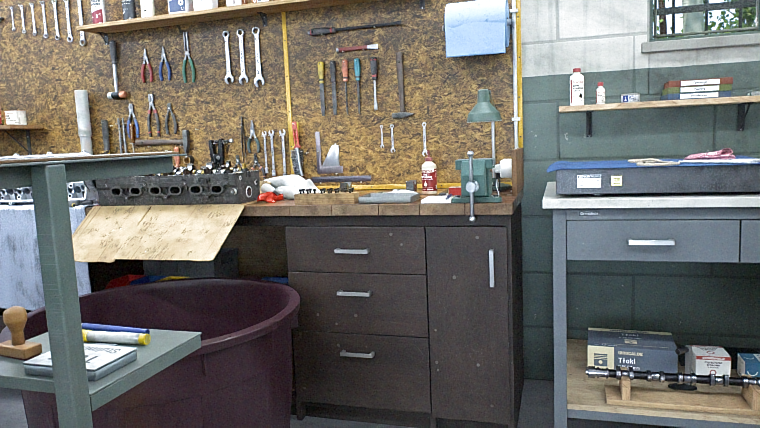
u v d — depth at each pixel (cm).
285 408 193.6
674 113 237.1
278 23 280.2
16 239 262.8
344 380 227.9
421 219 212.7
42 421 163.5
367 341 223.0
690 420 183.3
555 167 189.4
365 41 268.8
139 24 290.8
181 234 220.4
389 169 273.1
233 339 163.3
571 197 187.9
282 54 281.6
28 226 259.8
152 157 76.1
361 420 234.5
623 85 241.5
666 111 237.9
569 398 197.8
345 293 219.7
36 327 195.8
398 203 211.8
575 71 235.9
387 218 216.5
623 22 238.4
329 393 230.6
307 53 277.8
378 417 232.1
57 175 61.6
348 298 223.1
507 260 204.9
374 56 268.5
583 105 231.0
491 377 210.5
